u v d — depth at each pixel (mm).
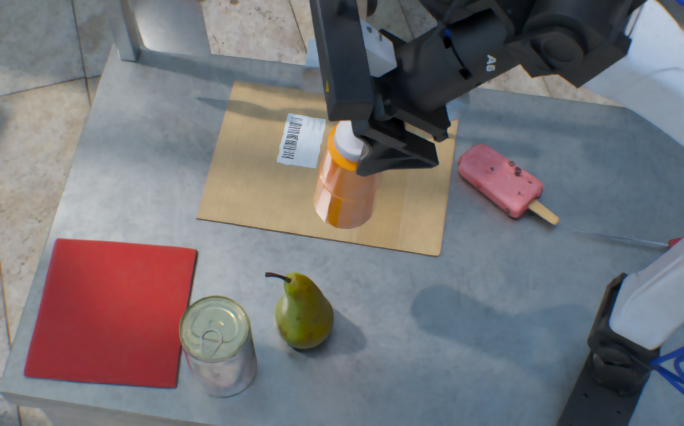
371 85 702
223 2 2498
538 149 1273
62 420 1168
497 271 1186
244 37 2444
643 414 1103
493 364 1128
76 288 1156
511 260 1194
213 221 1210
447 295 1170
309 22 2472
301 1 2505
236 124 1277
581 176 1255
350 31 719
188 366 1119
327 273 1180
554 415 1100
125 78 1314
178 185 1235
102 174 1240
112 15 1249
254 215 1212
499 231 1213
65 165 2252
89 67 2390
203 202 1220
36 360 1111
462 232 1211
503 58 737
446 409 1101
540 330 1150
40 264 1177
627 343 994
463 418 1097
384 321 1152
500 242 1206
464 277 1182
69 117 2317
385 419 1094
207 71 1323
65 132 2296
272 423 1089
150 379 1104
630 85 695
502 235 1211
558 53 685
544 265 1192
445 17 714
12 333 2048
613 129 1291
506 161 1236
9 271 2118
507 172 1227
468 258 1194
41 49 2414
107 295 1153
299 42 2439
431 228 1209
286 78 1320
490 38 730
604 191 1245
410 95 775
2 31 2440
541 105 1307
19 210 2192
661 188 1249
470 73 758
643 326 964
